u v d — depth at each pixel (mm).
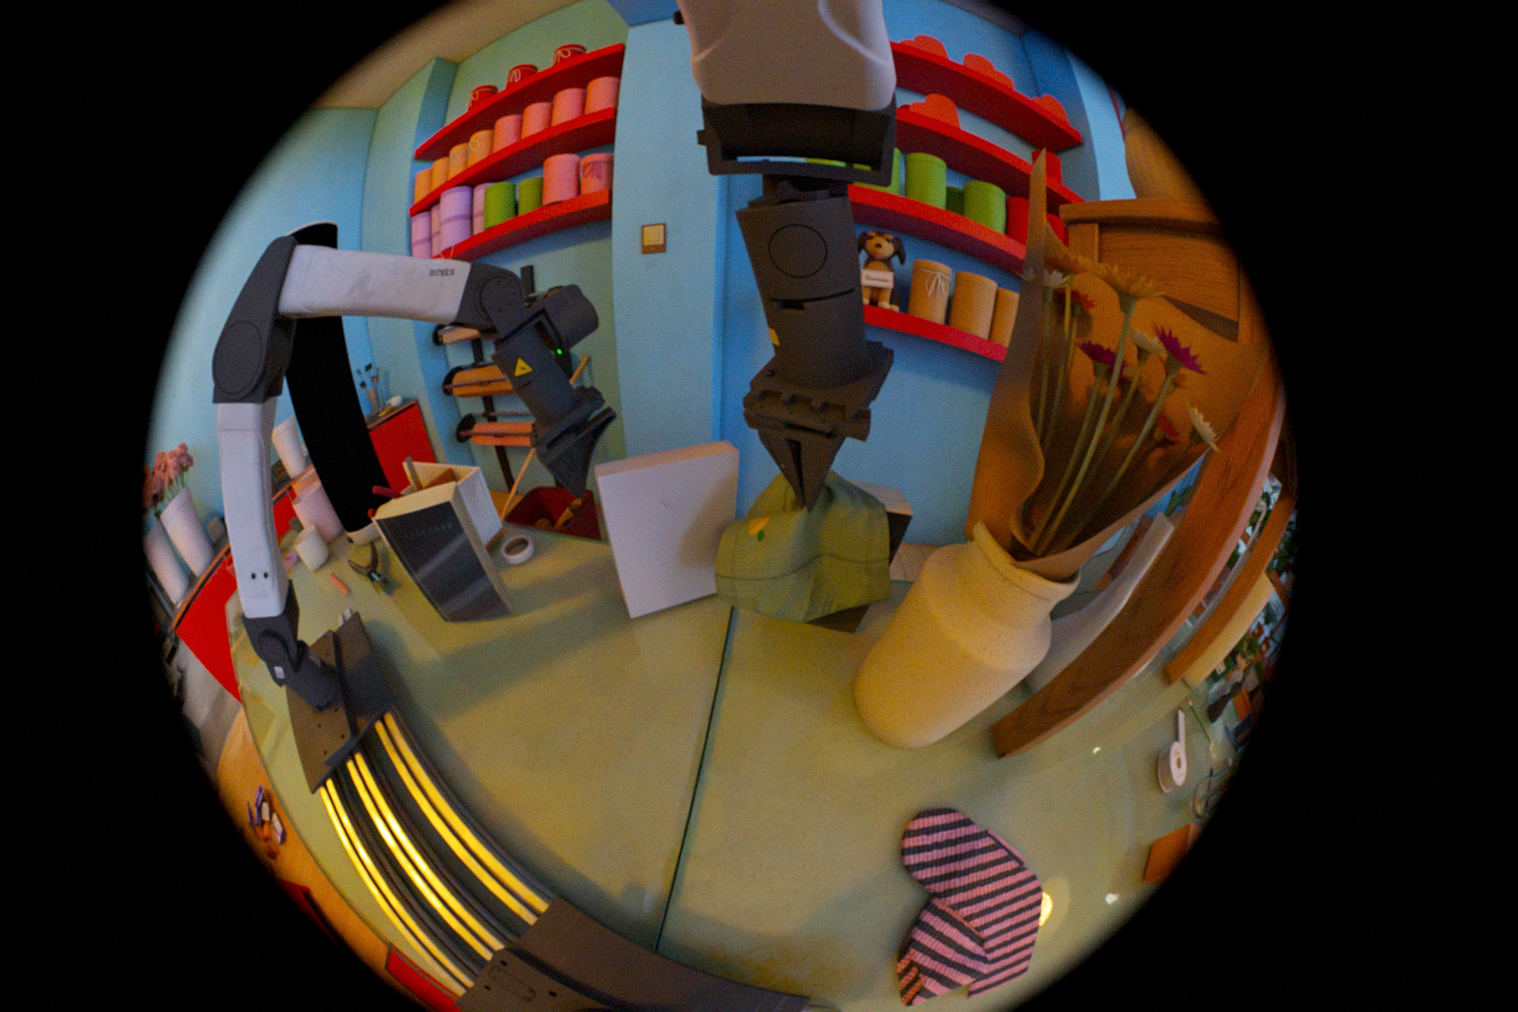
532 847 150
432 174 664
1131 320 66
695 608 392
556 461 350
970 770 202
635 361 1305
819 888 138
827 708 286
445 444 1806
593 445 357
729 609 392
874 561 259
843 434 171
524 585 401
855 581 280
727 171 92
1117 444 105
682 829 189
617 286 1115
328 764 90
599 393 345
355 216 614
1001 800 161
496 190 799
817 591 288
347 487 351
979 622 159
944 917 75
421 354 1402
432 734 208
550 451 324
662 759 243
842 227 104
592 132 706
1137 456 90
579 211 924
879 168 76
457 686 264
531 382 289
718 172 93
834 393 171
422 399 1570
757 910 125
